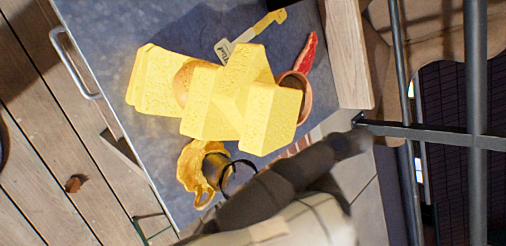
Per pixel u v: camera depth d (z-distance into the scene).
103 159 1.156
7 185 0.971
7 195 0.979
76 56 0.817
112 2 0.362
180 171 0.433
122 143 0.873
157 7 0.399
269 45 0.540
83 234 1.137
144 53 0.361
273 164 0.138
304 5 0.592
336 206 0.123
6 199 0.972
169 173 0.435
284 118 0.373
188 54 0.436
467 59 0.617
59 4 0.327
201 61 0.362
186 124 0.312
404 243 3.349
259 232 0.108
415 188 0.896
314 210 0.118
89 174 1.129
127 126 0.388
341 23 0.596
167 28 0.411
